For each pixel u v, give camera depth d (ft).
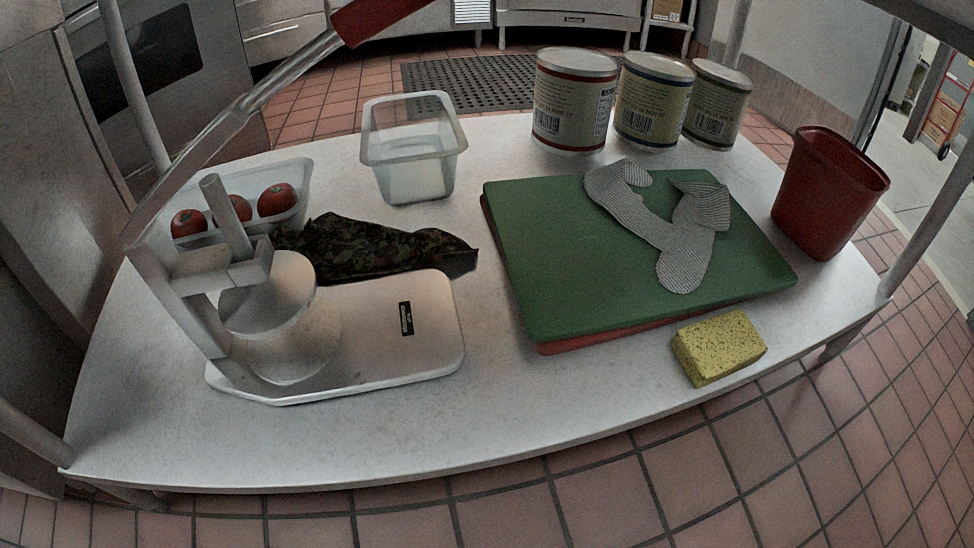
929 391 1.844
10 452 0.784
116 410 1.157
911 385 1.933
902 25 2.390
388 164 1.740
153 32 2.344
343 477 1.120
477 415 1.288
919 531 1.115
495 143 2.496
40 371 1.181
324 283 1.595
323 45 0.707
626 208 1.848
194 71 2.915
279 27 5.235
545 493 1.813
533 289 1.552
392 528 1.675
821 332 1.463
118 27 1.372
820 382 2.114
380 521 1.696
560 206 1.909
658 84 2.134
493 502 1.785
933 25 0.651
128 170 2.967
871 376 2.074
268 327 1.096
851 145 1.684
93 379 1.235
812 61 3.974
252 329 1.087
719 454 1.879
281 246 1.703
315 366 1.312
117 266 2.150
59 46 1.217
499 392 1.347
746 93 2.215
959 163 0.899
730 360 1.292
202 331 1.183
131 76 1.645
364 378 1.303
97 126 1.847
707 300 1.507
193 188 1.911
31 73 1.019
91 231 1.844
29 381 1.070
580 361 1.428
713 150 2.587
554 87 2.112
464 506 1.770
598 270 1.621
